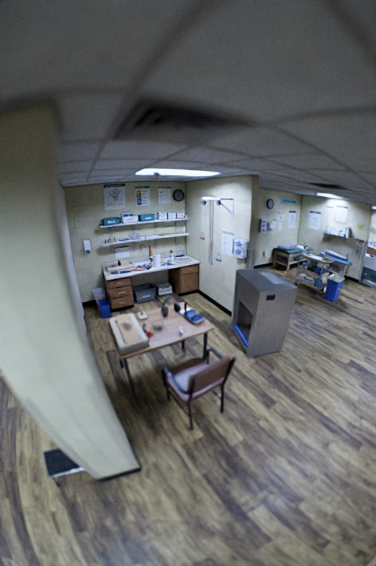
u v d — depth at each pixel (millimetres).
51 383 724
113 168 2040
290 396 2075
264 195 5550
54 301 647
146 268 4022
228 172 2659
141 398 2144
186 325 2305
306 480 1087
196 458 1473
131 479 1230
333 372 2307
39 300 617
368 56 137
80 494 981
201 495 1116
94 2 91
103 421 937
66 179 2331
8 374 608
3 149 394
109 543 588
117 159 1558
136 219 3859
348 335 3011
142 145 1202
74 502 886
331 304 4089
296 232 6866
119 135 904
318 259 4457
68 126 666
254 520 833
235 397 2155
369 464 972
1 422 1402
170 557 537
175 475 1305
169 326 2285
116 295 3781
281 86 408
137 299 4454
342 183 2134
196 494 1127
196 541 694
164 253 4662
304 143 923
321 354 2682
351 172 1365
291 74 331
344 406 1761
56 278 628
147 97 529
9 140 393
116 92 461
